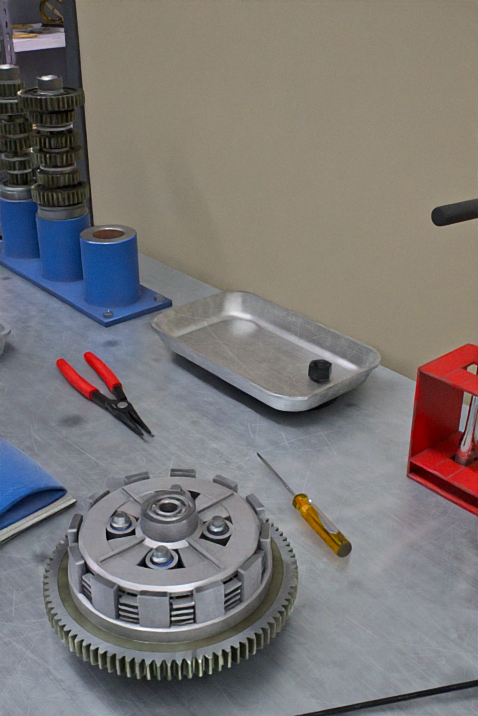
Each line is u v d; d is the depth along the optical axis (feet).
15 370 3.092
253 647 1.788
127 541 1.880
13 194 3.878
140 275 3.891
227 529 1.907
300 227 3.317
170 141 3.791
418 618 2.011
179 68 3.590
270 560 1.942
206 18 3.368
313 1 2.929
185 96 3.615
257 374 2.973
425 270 2.908
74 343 3.284
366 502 2.403
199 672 1.739
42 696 1.813
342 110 2.976
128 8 3.733
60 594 1.894
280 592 1.899
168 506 1.918
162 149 3.855
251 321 3.351
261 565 1.879
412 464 2.495
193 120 3.623
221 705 1.792
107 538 1.972
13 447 2.480
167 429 2.741
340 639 1.953
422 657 1.906
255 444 2.664
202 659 1.744
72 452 2.626
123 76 3.916
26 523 2.289
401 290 3.018
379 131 2.880
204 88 3.505
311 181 3.196
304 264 3.363
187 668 1.734
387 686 1.835
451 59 2.587
